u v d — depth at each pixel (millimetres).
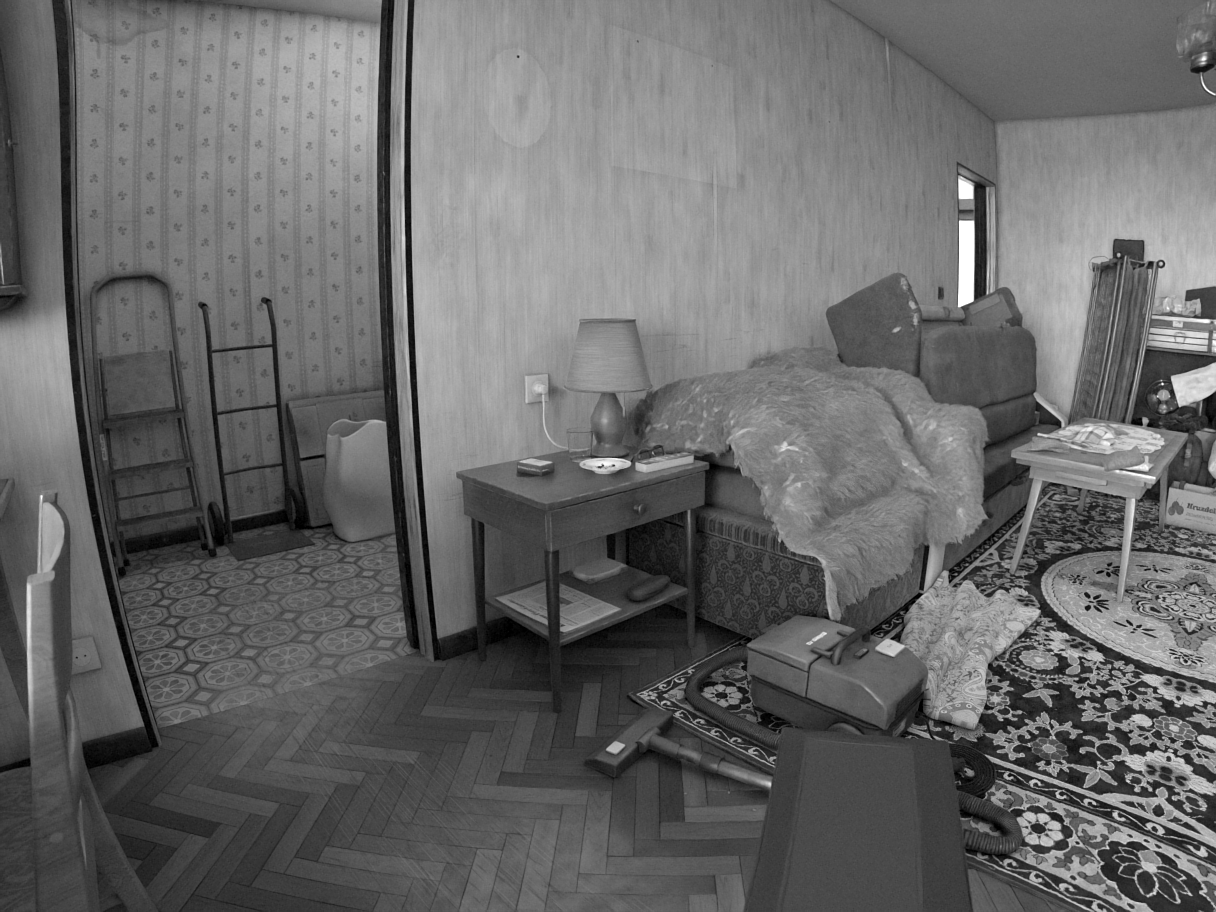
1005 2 2617
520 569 2161
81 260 2432
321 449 3230
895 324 2670
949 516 2192
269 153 2933
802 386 2134
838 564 1719
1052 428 3535
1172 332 3640
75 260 1199
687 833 1276
